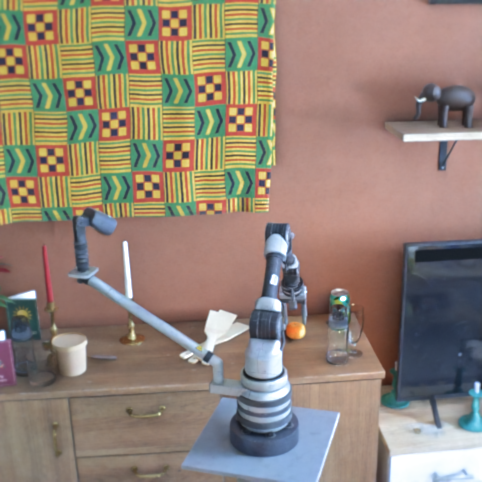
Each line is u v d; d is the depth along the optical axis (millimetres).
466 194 2569
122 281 2554
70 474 2258
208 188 2395
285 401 1848
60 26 2197
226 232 2534
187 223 2511
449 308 2441
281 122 2434
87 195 2357
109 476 2272
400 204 2559
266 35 2259
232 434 1892
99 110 2283
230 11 2228
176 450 2264
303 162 2482
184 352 2358
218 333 2449
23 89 2239
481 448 2407
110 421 2213
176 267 2556
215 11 2224
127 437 2235
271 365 1824
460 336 2478
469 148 2519
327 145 2472
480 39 2407
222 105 2313
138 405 2204
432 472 2412
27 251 2491
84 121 2287
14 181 2324
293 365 2290
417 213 2574
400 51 2396
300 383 2226
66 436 2216
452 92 2313
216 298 2605
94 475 2266
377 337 2709
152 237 2516
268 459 1844
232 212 2514
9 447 2211
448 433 2447
